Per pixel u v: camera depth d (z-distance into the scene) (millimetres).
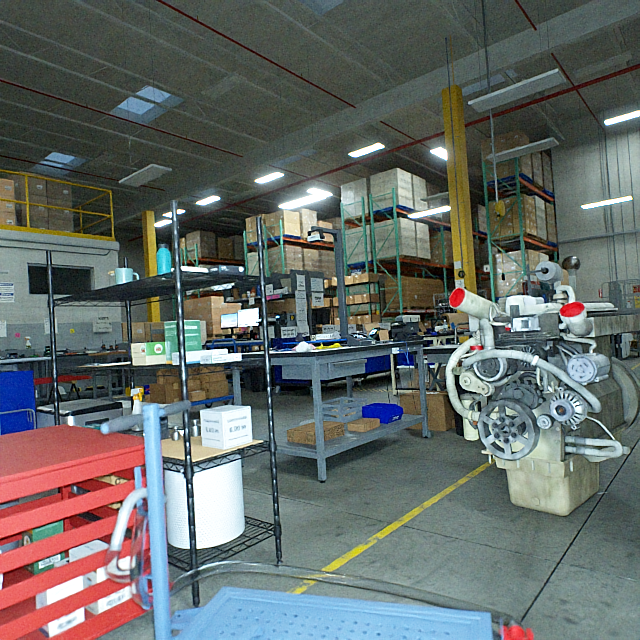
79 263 9360
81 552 1697
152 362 2220
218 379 6638
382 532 2308
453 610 1327
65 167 19135
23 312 8555
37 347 8692
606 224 16514
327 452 3177
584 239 16943
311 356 3121
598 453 2142
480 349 2484
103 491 1511
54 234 9061
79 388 8823
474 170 19006
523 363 2248
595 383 2685
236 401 3656
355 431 3729
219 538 1911
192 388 6483
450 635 1229
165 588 1294
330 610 1375
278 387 7949
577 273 17121
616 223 16324
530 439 2163
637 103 15824
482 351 2334
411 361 6982
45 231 8943
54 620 1381
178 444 2123
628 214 16098
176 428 2221
